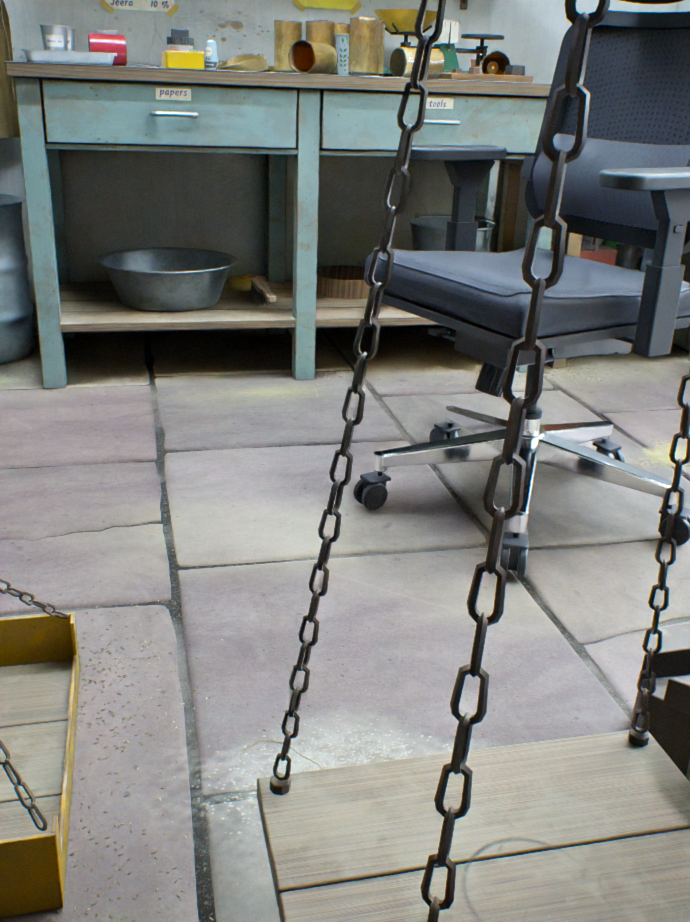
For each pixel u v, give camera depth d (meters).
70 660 1.368
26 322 2.847
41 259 2.484
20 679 1.321
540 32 3.161
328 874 0.849
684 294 1.707
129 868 1.046
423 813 0.924
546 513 1.966
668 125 1.818
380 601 1.606
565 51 1.938
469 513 1.964
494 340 1.569
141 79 2.362
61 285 3.030
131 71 2.350
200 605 1.571
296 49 2.574
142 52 2.910
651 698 1.204
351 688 1.372
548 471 2.184
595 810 0.937
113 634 1.480
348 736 1.271
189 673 1.395
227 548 1.768
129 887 1.022
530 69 3.200
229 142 2.476
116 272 2.697
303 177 2.558
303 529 1.854
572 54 0.411
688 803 0.951
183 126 2.436
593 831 0.910
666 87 1.825
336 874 0.849
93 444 2.240
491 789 0.959
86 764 1.201
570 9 0.414
